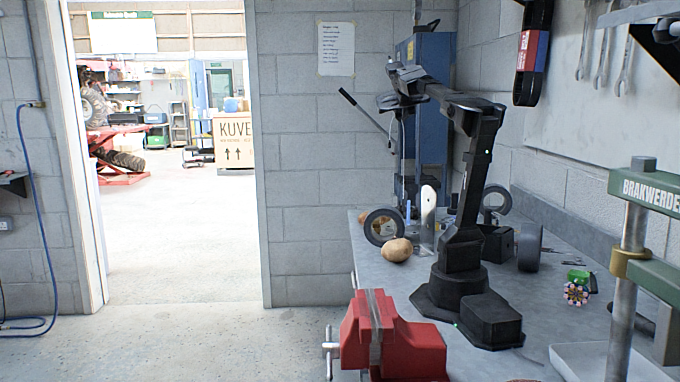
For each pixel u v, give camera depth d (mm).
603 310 995
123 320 2850
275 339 2597
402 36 2624
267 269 2907
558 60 1461
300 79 2660
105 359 2439
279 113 2700
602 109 1234
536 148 1660
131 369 2346
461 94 971
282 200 2817
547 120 1543
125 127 7281
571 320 956
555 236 1484
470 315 898
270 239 2871
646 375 755
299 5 2571
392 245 1255
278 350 2487
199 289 3272
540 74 1516
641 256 484
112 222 5007
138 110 11103
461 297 967
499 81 1999
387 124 2733
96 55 10940
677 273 445
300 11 2578
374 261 1299
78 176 2801
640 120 1085
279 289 2948
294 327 2724
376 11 2593
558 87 1465
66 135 2693
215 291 3234
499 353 842
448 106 912
